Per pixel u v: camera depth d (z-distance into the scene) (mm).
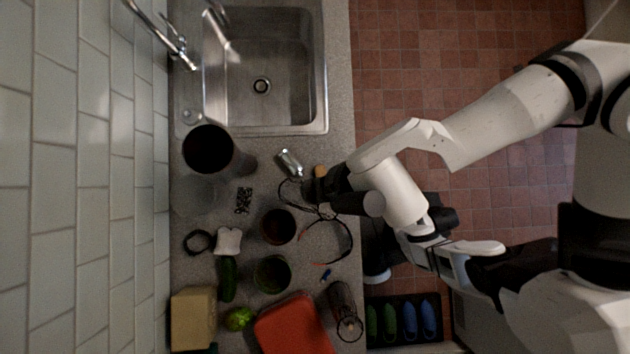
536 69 249
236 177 788
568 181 1848
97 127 510
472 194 1789
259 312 752
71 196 447
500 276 595
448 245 872
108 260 526
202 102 792
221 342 756
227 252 705
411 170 1770
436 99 1813
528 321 483
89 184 485
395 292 1709
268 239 715
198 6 809
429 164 1781
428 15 1846
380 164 304
